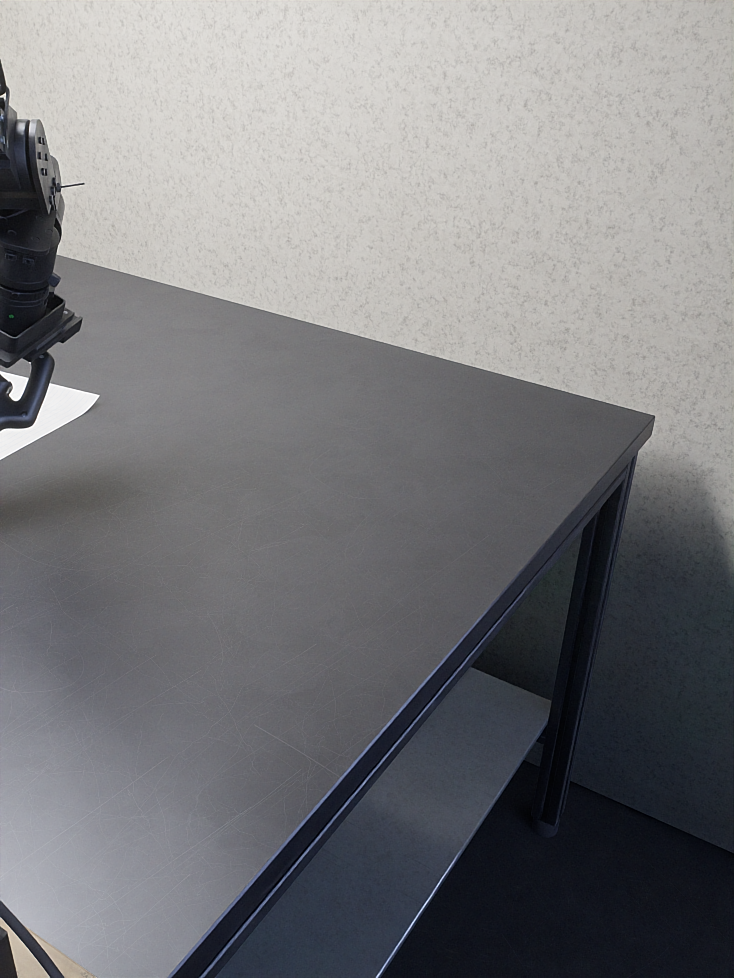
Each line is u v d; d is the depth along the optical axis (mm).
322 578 891
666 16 1101
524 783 1678
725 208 1154
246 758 696
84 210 1706
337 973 1098
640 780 1589
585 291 1288
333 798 681
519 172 1267
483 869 1521
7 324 871
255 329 1426
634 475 1363
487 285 1359
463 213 1332
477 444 1137
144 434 1123
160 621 827
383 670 784
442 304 1409
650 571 1415
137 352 1332
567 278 1293
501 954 1395
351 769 693
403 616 847
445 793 1333
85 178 1672
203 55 1444
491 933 1424
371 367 1321
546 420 1201
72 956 558
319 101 1375
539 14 1171
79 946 564
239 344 1373
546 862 1537
